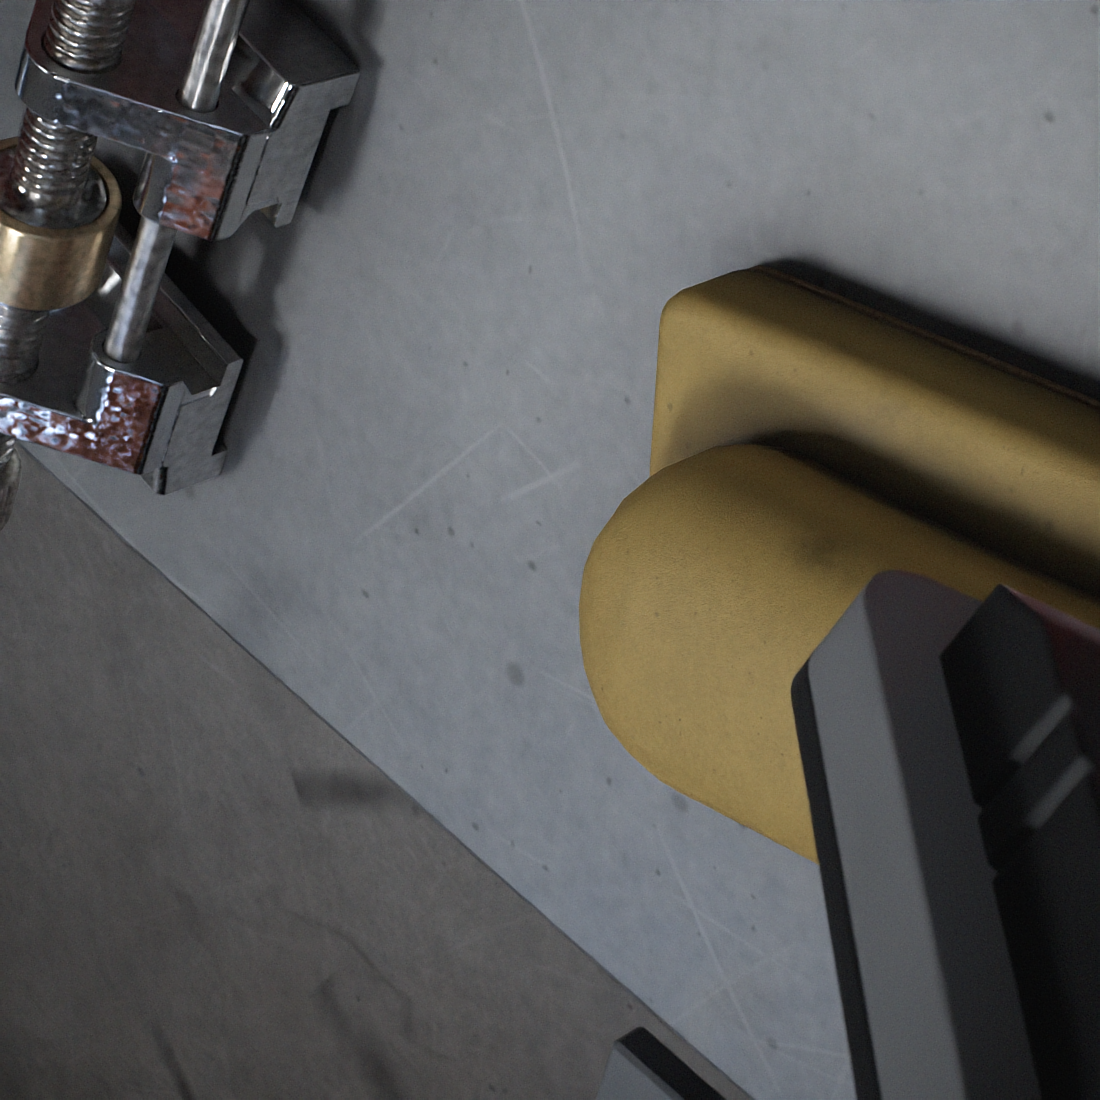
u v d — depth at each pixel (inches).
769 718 12.54
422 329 16.31
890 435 12.92
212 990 90.65
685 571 12.78
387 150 16.03
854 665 4.97
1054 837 4.42
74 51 15.54
